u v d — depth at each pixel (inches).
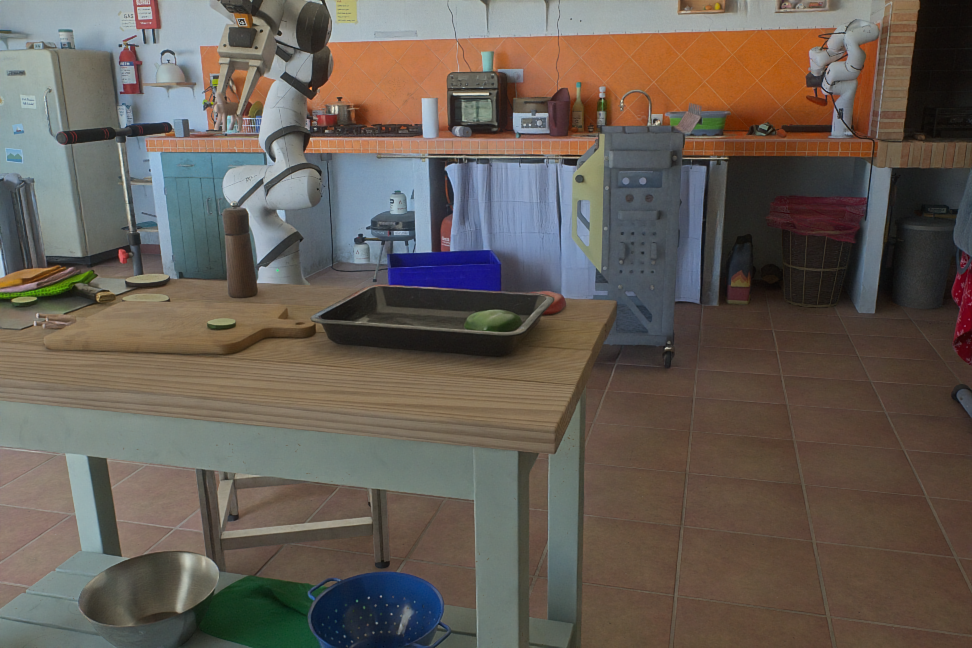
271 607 67.75
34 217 147.95
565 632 64.21
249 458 45.53
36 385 46.02
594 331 53.64
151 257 254.95
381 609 63.62
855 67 169.53
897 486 105.94
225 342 50.07
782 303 192.36
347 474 44.18
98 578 64.71
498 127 207.83
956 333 128.62
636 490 105.95
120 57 238.66
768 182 208.14
